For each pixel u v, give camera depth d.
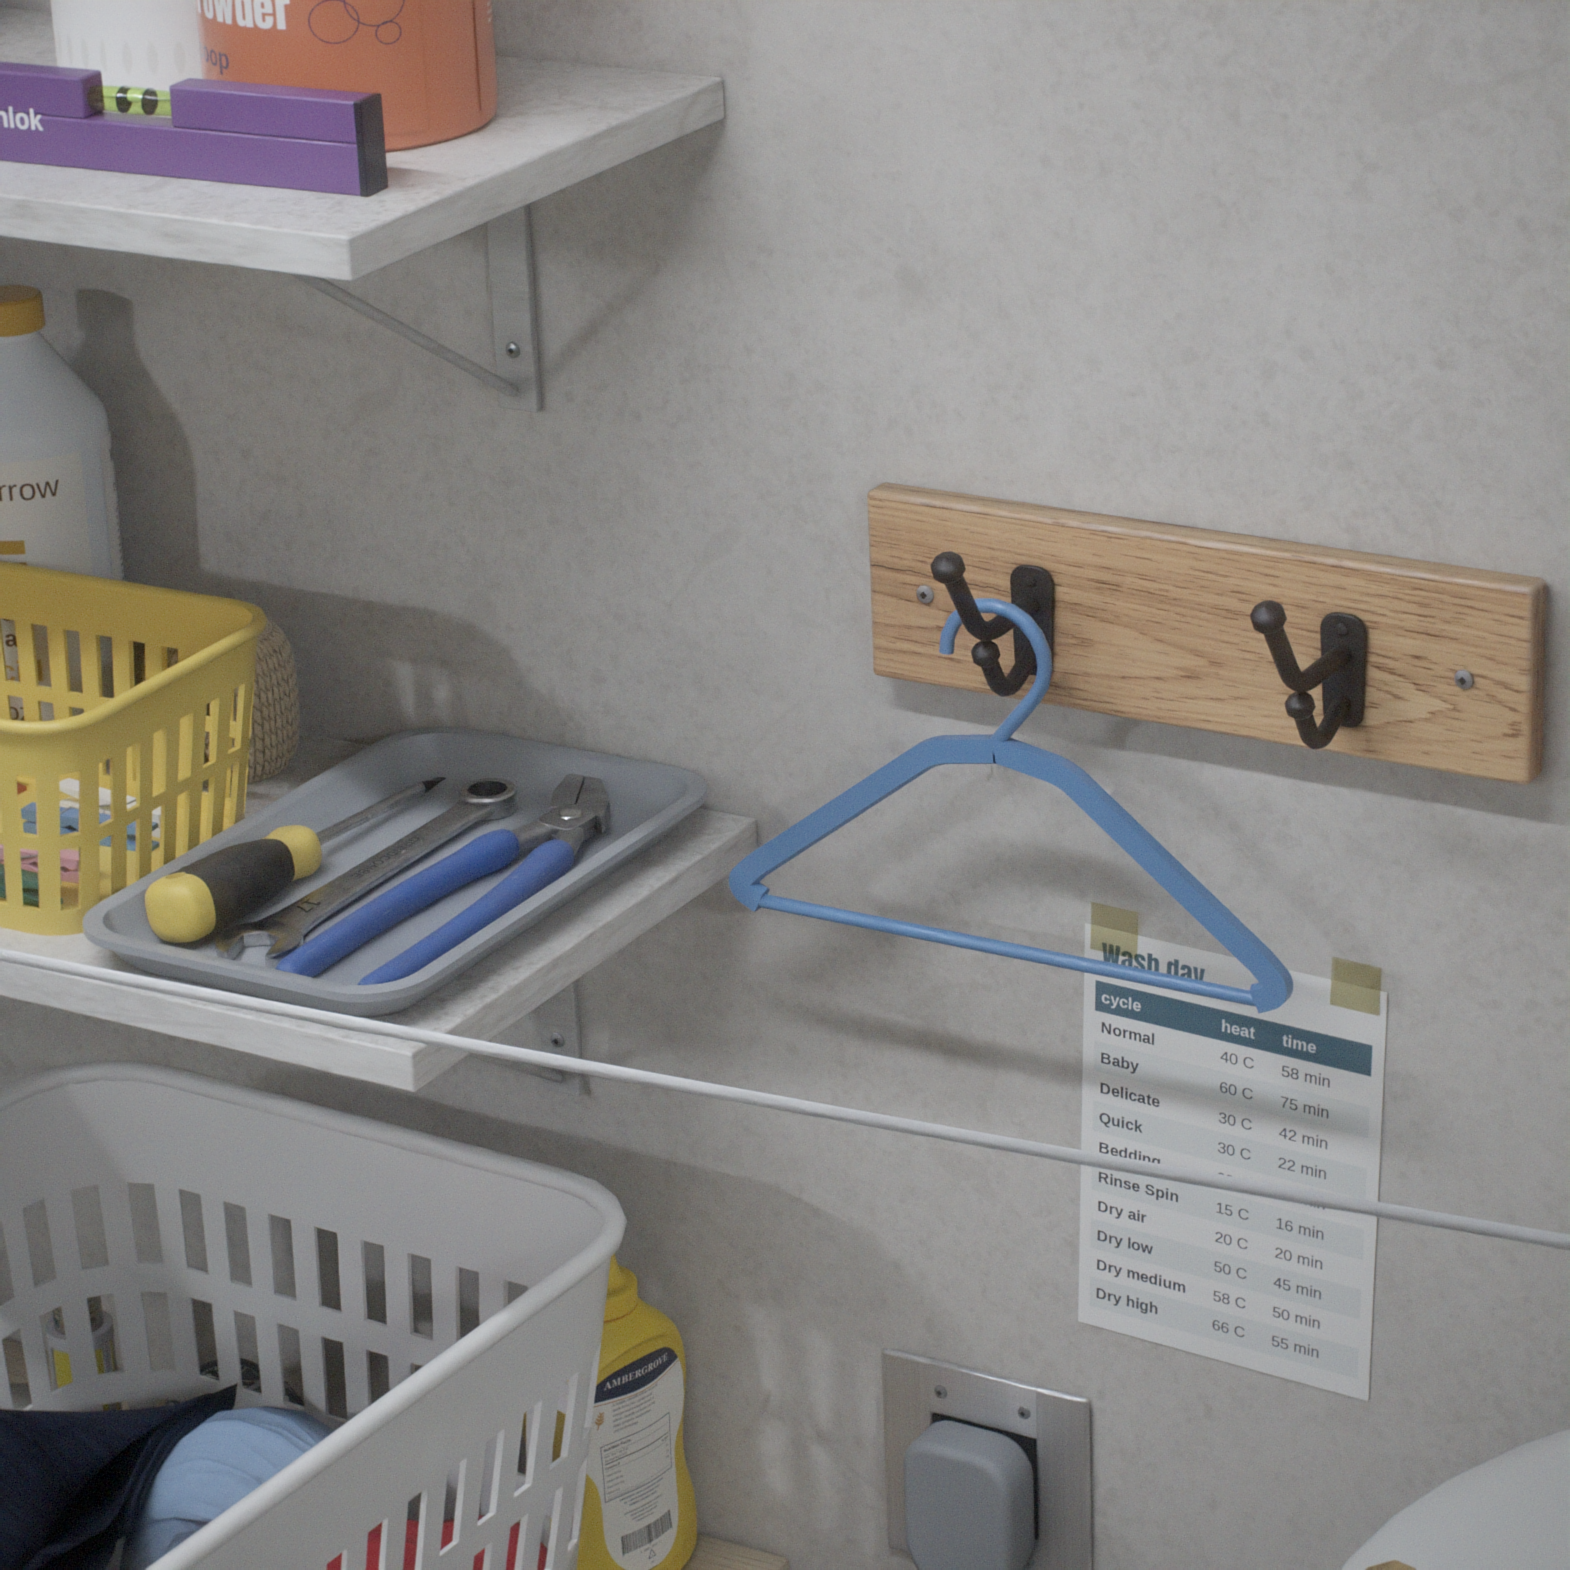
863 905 2.152
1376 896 2.005
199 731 2.100
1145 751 2.040
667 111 1.993
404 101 1.918
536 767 2.198
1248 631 1.969
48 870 2.049
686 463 2.115
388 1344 2.257
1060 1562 2.223
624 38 2.051
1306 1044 2.049
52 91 1.912
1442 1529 1.762
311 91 1.863
